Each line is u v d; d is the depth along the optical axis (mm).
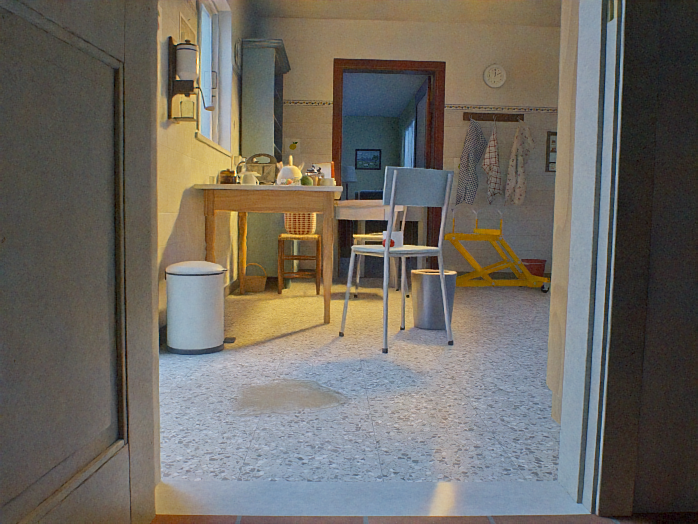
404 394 1936
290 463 1374
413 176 2547
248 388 1969
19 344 678
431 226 5662
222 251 4003
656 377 1132
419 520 1121
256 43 4531
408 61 5516
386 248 2553
